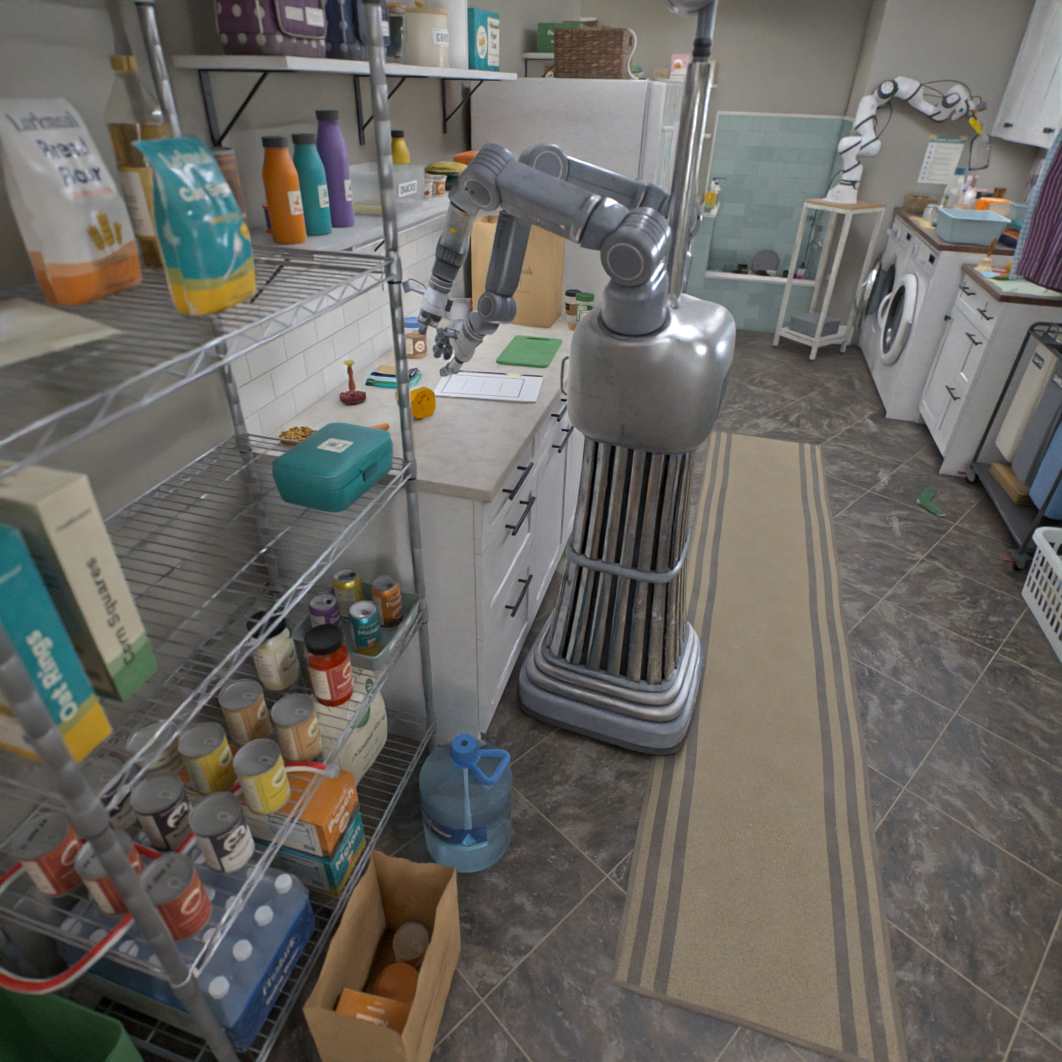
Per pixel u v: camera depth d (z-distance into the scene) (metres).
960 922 1.618
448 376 2.033
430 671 1.794
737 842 1.778
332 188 1.510
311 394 1.844
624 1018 1.438
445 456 1.615
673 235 1.431
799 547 2.937
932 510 3.213
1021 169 4.479
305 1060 1.363
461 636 1.755
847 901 1.652
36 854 1.009
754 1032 1.420
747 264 5.965
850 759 2.006
